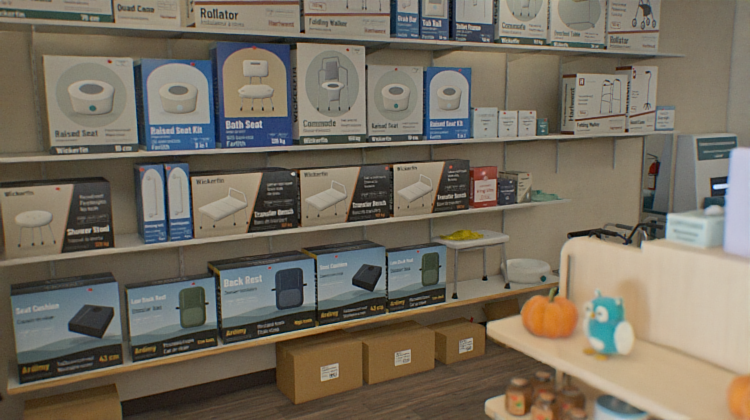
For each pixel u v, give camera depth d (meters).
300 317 3.635
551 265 5.103
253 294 3.475
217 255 3.720
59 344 3.019
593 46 4.499
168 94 3.112
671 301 1.687
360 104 3.644
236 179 3.340
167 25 3.066
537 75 4.759
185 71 3.137
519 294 4.970
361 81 3.628
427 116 3.884
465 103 4.011
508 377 4.057
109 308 3.110
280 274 3.538
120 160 3.385
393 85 3.735
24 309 2.924
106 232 3.057
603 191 5.289
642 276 1.760
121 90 3.004
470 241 4.217
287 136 3.449
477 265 4.717
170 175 3.169
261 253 3.855
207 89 3.202
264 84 3.346
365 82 3.676
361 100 3.644
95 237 3.035
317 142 3.541
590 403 1.921
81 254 2.986
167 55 3.432
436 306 4.075
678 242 1.745
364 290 3.826
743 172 1.563
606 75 4.605
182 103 3.151
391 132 3.771
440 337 4.296
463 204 4.114
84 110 2.937
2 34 3.046
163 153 3.109
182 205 3.218
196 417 3.567
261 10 3.284
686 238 1.722
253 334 3.507
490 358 4.365
